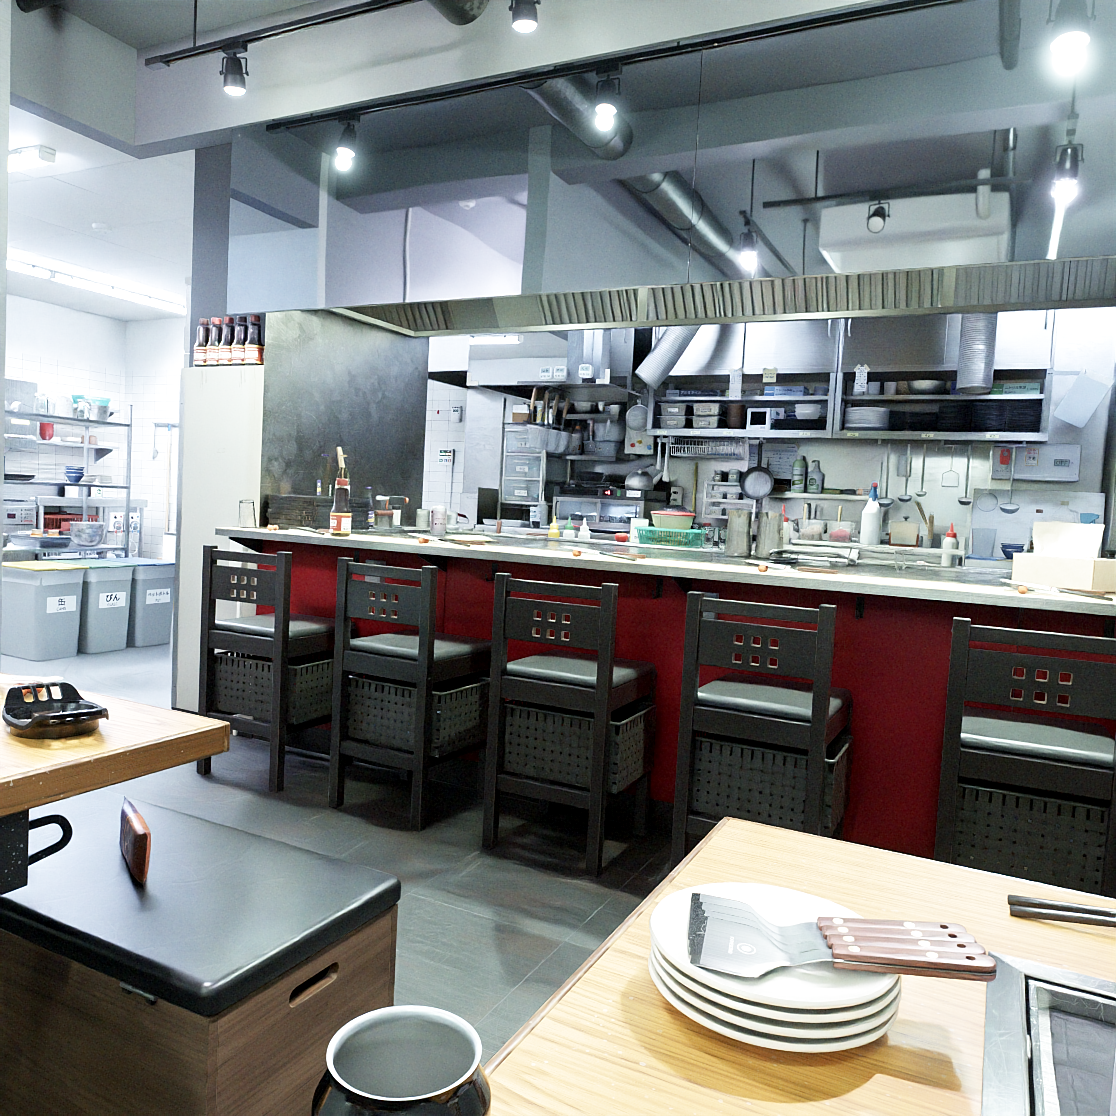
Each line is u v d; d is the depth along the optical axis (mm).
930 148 2357
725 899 639
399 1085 366
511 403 6275
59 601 4926
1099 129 2184
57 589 4909
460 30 3052
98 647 5174
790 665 2187
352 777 3183
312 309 3358
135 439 8064
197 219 3818
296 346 3660
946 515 5017
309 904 1279
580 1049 529
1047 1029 601
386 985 1387
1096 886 1945
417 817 2699
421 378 4444
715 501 5457
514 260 2938
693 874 790
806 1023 533
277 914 1243
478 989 1855
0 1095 1263
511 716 2681
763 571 2454
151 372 7942
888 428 4840
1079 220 2208
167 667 4891
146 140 3774
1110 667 1886
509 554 2773
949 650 2410
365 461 4107
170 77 3697
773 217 2549
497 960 1975
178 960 1113
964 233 2326
